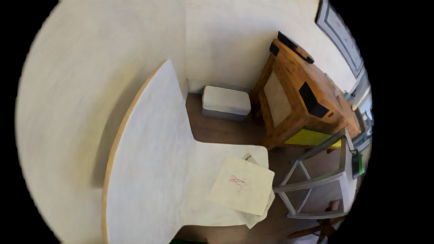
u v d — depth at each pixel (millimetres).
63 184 65
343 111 247
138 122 123
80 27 60
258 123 1044
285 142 606
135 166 115
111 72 177
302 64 349
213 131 1033
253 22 532
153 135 158
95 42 107
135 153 117
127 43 194
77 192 91
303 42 467
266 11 415
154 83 147
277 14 395
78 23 52
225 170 444
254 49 724
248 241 489
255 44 684
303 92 360
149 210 124
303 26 350
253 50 735
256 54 757
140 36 232
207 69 998
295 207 584
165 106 188
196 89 1208
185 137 333
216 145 504
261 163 448
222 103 940
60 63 56
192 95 1250
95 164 155
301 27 369
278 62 565
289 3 258
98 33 103
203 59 913
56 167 61
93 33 93
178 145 271
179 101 246
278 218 567
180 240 482
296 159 743
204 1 473
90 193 124
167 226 169
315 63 547
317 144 578
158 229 131
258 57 774
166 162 202
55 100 64
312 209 488
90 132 145
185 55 873
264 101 834
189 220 328
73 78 90
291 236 369
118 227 60
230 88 1128
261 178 410
